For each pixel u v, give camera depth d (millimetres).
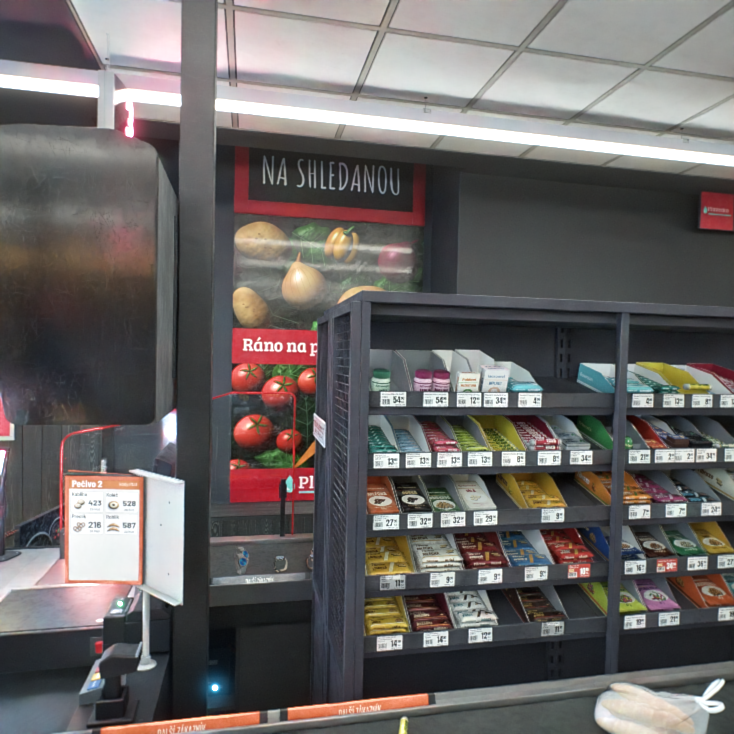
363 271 4485
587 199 4225
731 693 1577
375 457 1535
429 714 1455
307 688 2289
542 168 3891
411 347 1862
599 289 4268
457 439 1702
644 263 4340
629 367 1961
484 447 1621
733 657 2147
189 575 1744
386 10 2181
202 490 1745
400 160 3794
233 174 4271
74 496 1640
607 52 2428
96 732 1316
